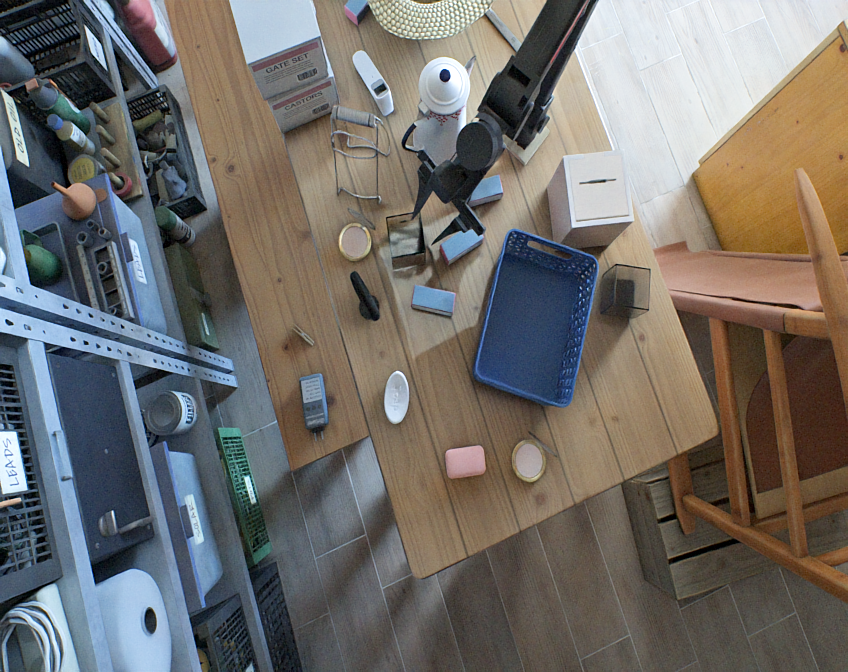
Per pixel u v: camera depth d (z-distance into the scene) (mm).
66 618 790
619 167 1011
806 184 954
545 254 1058
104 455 971
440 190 803
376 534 1773
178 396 1375
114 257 1278
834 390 1278
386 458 1058
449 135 1039
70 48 1579
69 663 761
